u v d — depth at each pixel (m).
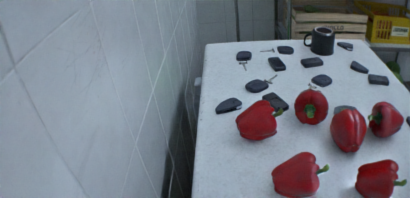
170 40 0.965
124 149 0.489
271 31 1.950
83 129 0.347
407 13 1.733
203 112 0.698
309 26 1.495
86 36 0.364
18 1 0.207
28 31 0.230
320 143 0.565
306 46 0.925
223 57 0.927
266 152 0.566
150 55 0.703
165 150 0.802
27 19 0.226
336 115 0.532
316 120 0.594
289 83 0.765
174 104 0.976
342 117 0.514
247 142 0.597
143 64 0.640
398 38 1.479
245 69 0.843
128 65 0.539
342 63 0.831
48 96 0.270
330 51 0.871
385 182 0.372
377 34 1.488
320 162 0.523
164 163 0.776
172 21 1.013
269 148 0.574
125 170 0.483
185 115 1.199
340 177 0.483
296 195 0.431
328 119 0.624
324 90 0.721
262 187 0.495
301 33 1.566
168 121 0.867
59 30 0.292
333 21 1.514
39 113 0.251
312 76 0.783
